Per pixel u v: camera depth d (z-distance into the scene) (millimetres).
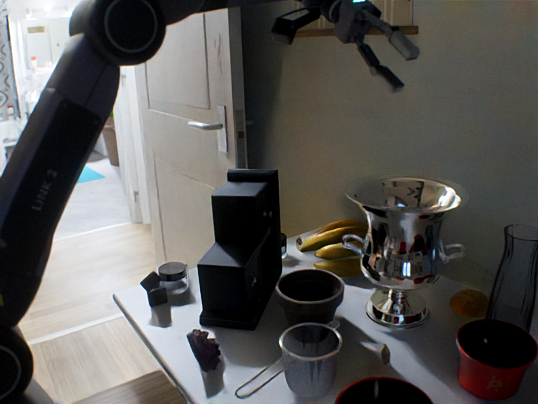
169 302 901
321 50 1146
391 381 550
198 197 1586
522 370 547
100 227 3406
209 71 1337
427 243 705
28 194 394
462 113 850
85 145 420
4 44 5191
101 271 2710
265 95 1396
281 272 994
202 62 1354
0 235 381
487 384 570
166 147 1761
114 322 2181
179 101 1565
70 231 3347
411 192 816
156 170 1945
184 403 807
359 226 1030
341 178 1190
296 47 1225
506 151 788
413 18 892
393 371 674
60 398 1656
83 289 2500
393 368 681
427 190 802
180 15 456
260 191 874
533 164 747
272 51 1318
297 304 705
